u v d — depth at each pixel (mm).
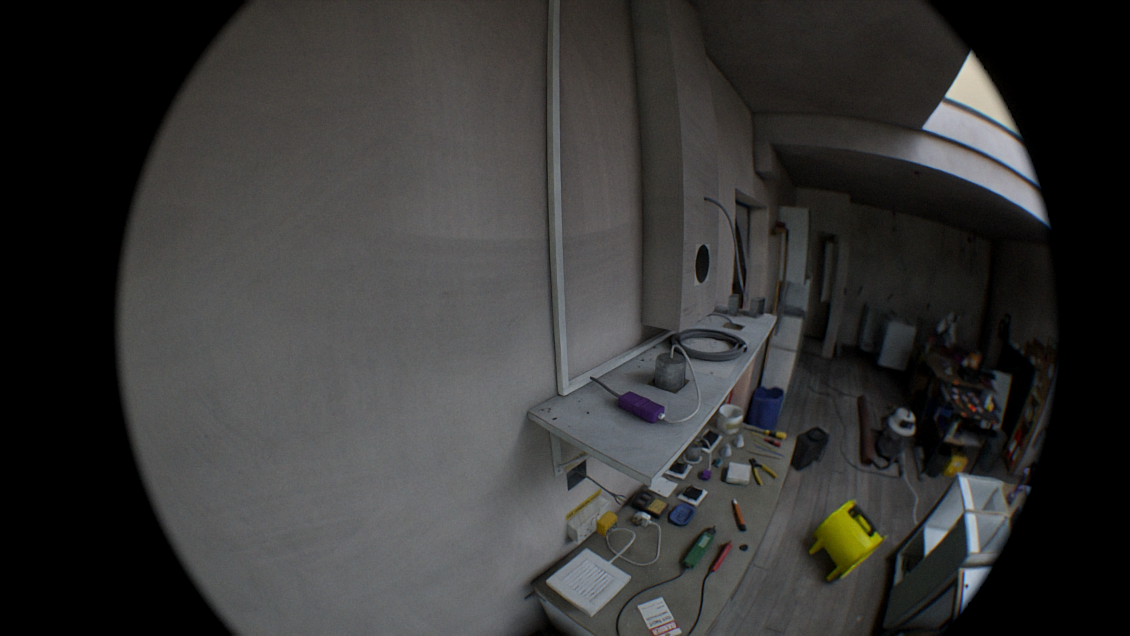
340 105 209
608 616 553
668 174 626
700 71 611
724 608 572
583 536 740
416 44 242
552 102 424
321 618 197
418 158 316
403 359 362
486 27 301
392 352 349
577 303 597
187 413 101
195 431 109
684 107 568
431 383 400
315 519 253
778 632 745
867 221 3541
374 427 337
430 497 416
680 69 532
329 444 284
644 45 534
